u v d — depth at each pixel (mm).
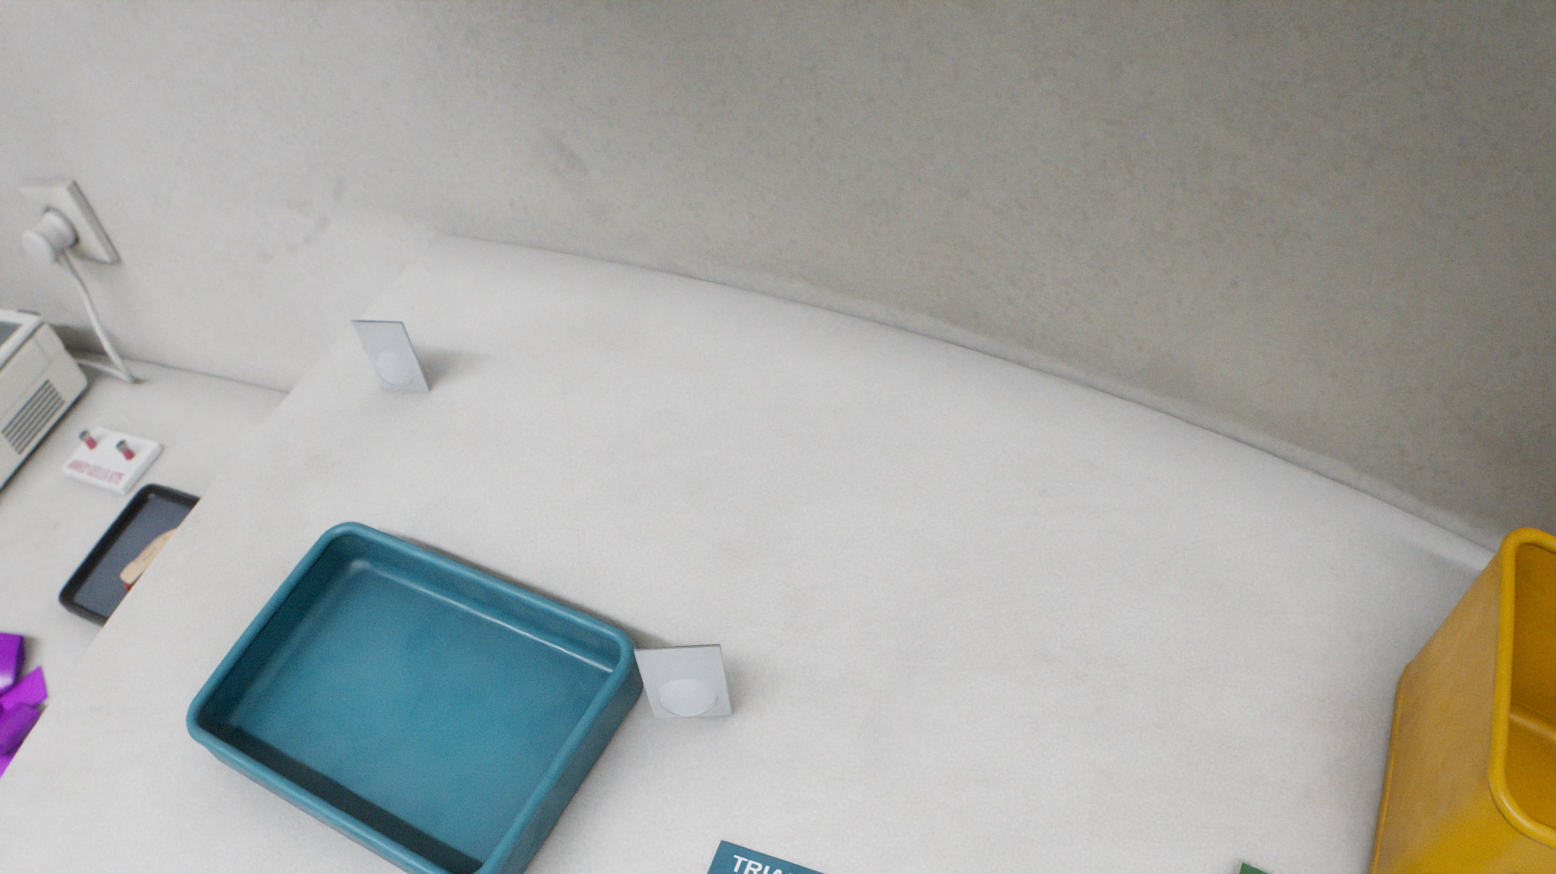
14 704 707
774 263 496
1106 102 340
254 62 483
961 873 383
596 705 388
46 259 679
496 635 435
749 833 396
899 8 341
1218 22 289
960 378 480
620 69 419
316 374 524
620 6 386
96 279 761
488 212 540
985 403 472
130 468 784
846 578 437
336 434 502
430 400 504
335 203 576
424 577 443
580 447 480
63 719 448
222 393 822
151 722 441
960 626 424
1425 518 433
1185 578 426
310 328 714
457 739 417
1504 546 306
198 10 455
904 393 478
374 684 432
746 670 423
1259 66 296
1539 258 298
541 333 517
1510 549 304
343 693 431
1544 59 237
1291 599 418
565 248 545
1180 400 455
